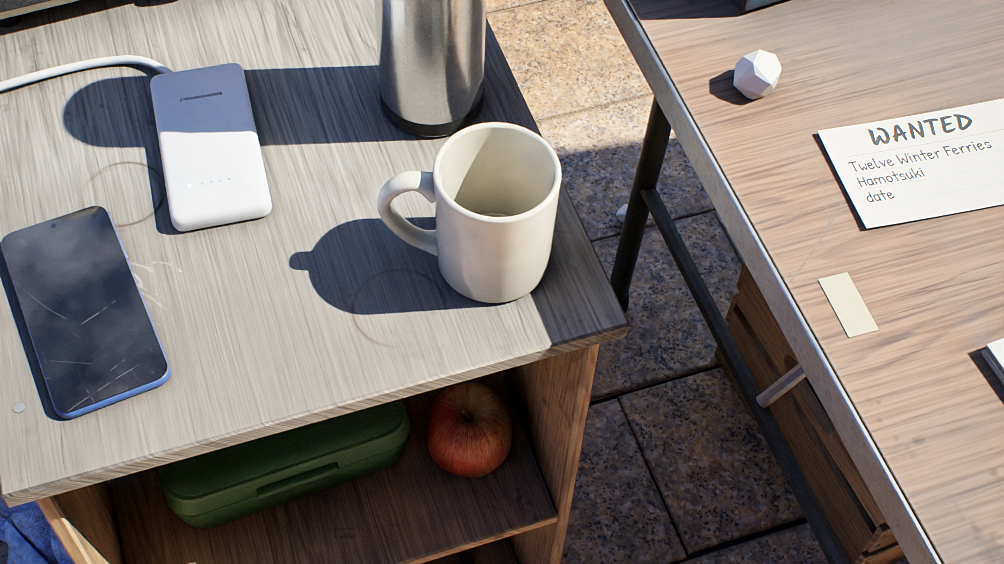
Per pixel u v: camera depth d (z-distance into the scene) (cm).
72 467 78.4
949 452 67.2
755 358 146.2
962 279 73.5
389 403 108.4
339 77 97.3
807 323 71.6
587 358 90.0
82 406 79.8
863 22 85.1
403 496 111.7
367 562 108.2
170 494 103.9
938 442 67.6
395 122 94.0
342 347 83.8
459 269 83.6
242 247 88.1
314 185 91.3
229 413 80.8
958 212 76.0
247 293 86.0
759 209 76.0
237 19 100.4
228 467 104.6
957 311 72.3
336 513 110.6
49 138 93.0
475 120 95.2
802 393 138.4
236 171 89.8
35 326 83.0
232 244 88.2
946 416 68.5
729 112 80.3
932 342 71.1
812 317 71.8
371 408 108.0
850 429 69.1
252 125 92.4
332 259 87.7
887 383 69.5
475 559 136.7
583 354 90.0
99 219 88.0
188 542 108.8
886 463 66.8
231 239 88.4
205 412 80.8
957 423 68.2
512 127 82.3
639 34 84.2
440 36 85.7
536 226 79.9
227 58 98.0
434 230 86.6
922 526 64.9
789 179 77.4
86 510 94.3
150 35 99.1
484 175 86.1
